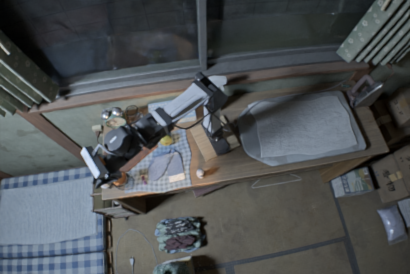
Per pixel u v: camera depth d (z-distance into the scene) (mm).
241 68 1110
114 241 1630
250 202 1747
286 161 1070
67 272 1450
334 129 1138
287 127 1143
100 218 1608
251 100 1248
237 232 1659
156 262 1571
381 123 1486
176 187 1052
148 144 657
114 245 1619
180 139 1152
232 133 1150
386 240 1609
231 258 1587
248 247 1616
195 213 1715
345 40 1024
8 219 1579
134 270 1551
